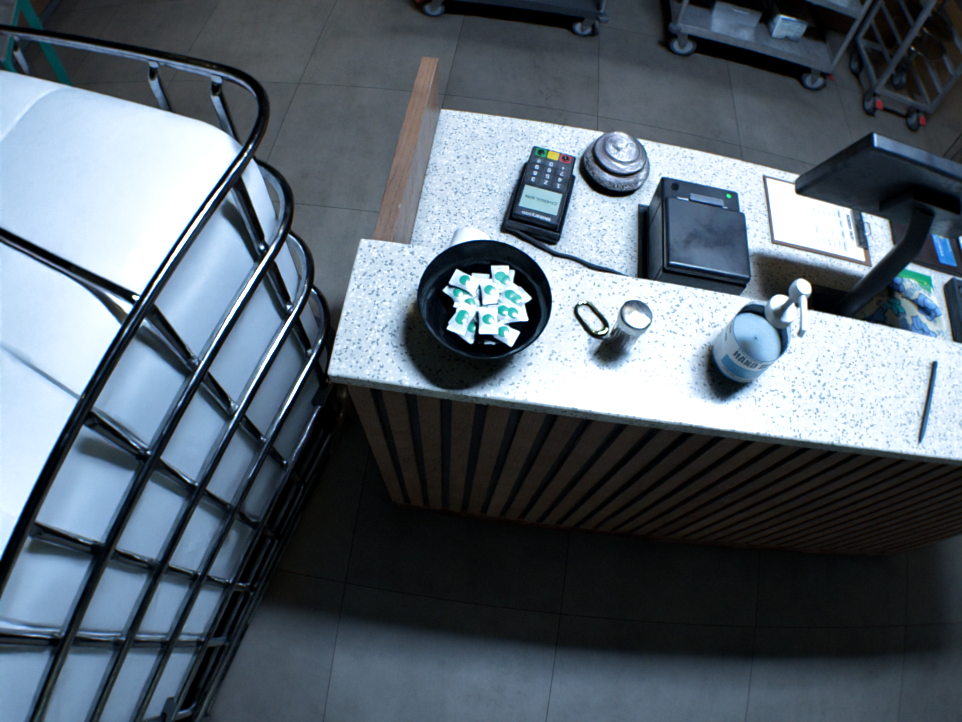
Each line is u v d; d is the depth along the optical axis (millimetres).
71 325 768
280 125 2356
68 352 760
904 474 970
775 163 2385
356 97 2418
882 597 1744
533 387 805
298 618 1699
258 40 2557
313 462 1753
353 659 1663
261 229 976
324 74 2469
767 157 2395
